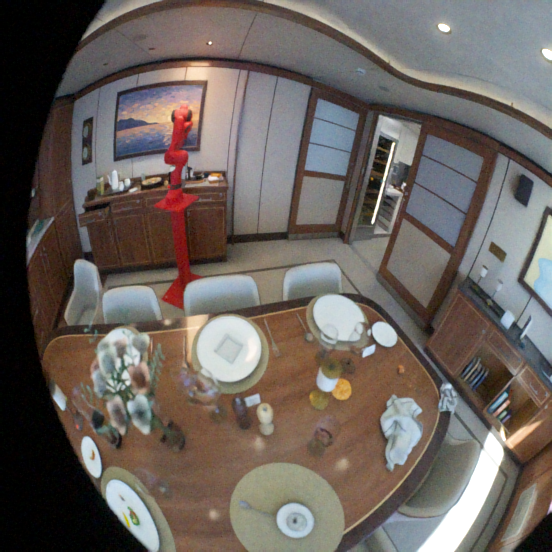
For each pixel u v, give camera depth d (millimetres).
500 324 1239
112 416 109
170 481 230
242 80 1781
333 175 3088
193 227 1863
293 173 2763
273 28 924
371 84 1840
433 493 444
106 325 460
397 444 550
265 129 2249
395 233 2627
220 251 2189
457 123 1716
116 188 1186
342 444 573
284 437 547
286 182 2769
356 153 3124
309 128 2514
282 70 1913
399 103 2167
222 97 1752
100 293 571
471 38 433
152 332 620
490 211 1542
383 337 1057
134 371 209
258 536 224
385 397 768
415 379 868
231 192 2377
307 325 1006
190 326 753
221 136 1976
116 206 1136
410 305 2465
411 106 2056
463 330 1559
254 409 595
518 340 1097
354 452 552
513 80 458
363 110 2793
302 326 992
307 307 1104
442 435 616
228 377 638
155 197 1448
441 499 356
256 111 2072
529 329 1142
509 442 862
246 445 477
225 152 2097
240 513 272
